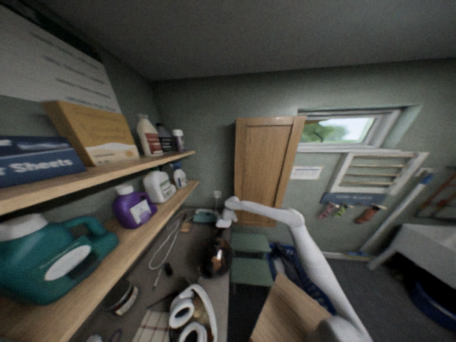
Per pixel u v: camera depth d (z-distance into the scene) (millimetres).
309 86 616
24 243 198
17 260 186
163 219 468
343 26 370
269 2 303
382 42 433
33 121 287
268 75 614
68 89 346
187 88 680
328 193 876
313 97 635
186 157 884
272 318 471
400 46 453
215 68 575
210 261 484
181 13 326
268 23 357
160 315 414
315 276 359
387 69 556
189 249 668
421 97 588
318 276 355
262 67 572
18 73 266
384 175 749
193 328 357
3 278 178
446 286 974
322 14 334
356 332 298
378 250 1111
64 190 186
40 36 295
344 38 414
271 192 788
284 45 441
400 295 922
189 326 361
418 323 781
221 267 476
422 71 547
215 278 477
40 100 297
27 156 193
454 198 804
